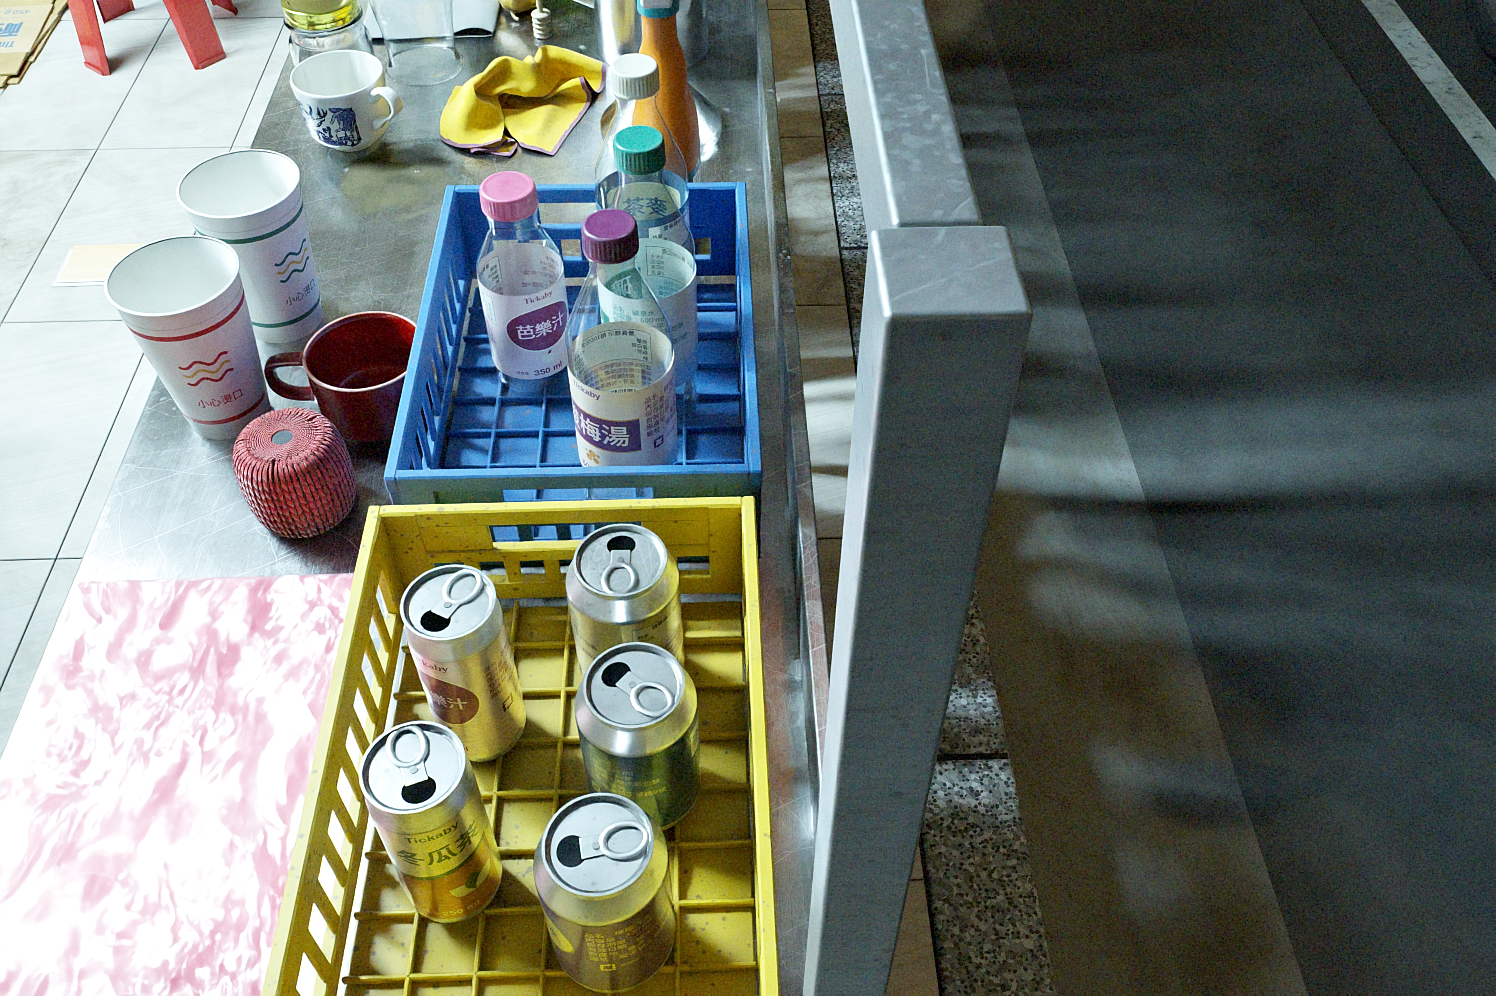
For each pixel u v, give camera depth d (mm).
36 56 3128
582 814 621
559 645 828
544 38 1371
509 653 718
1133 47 3581
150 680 818
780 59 3137
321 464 860
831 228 2672
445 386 961
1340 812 1990
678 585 737
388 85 1307
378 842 739
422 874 644
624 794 691
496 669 705
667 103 1018
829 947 474
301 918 620
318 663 828
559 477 804
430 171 1203
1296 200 3089
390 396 926
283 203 949
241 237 946
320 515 882
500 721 736
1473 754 2060
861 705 351
